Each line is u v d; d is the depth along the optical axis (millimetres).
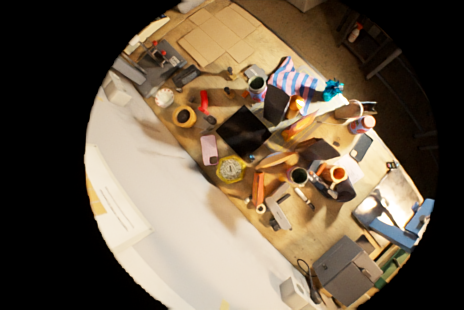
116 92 435
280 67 765
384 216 741
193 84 777
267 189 759
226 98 774
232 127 764
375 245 749
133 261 189
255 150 765
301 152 694
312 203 757
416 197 745
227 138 762
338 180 665
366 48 1521
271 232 751
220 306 247
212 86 776
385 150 768
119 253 177
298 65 782
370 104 591
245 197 757
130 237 212
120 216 223
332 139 769
